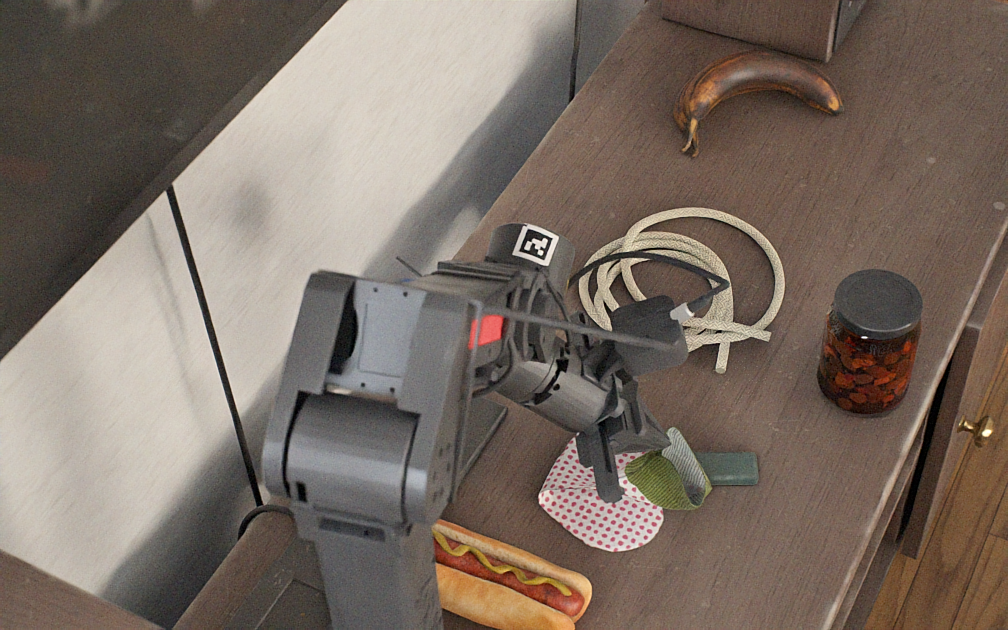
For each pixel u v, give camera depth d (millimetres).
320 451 738
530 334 976
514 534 1180
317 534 773
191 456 1237
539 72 1628
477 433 1234
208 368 1215
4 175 775
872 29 1573
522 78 1592
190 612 1150
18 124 772
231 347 1236
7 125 765
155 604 1264
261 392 1307
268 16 944
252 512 1200
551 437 1242
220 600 1156
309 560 1161
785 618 1117
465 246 1396
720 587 1137
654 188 1433
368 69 1287
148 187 891
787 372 1273
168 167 903
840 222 1388
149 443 1173
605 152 1471
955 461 1656
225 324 1215
